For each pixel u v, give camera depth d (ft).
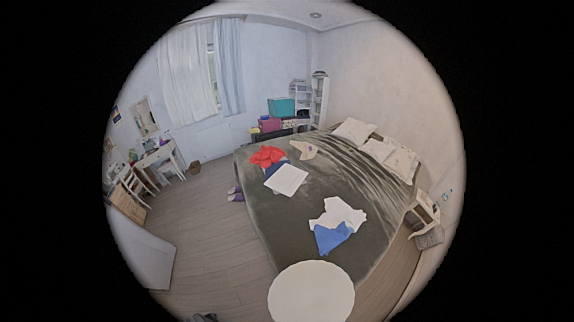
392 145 2.713
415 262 1.446
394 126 3.128
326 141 3.986
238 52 3.083
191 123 4.294
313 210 1.942
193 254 2.422
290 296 0.748
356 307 1.201
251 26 2.538
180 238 2.729
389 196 1.995
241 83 4.274
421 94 1.447
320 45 3.999
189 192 4.530
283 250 1.400
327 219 1.740
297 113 6.780
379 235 1.377
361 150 3.579
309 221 1.768
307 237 1.566
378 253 1.141
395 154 2.660
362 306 1.161
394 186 2.228
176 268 1.818
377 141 3.362
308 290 0.779
